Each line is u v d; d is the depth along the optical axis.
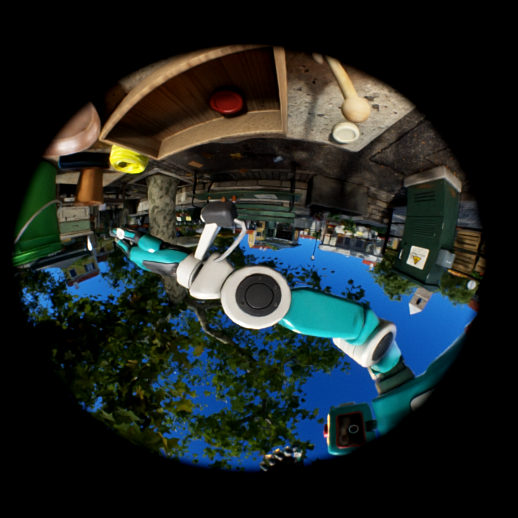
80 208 0.669
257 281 0.089
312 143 0.631
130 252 0.084
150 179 1.282
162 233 1.728
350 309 0.095
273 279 0.093
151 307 1.469
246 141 0.737
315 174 1.219
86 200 0.101
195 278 0.091
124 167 0.111
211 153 0.932
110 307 1.305
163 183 1.410
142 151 0.086
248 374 1.242
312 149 0.716
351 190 1.119
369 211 1.414
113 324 0.943
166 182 1.436
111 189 1.255
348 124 0.053
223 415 1.164
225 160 1.110
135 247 0.087
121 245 0.086
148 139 0.082
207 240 0.079
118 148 0.068
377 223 1.426
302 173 1.289
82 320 0.697
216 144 0.772
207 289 0.086
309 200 1.392
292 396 2.617
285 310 0.085
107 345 0.587
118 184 1.178
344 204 1.206
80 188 0.081
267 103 0.053
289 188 1.672
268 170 1.349
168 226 1.776
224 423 0.736
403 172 0.428
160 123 0.064
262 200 1.839
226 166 1.277
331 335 0.085
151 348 0.995
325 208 1.512
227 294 0.083
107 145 0.059
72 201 0.502
